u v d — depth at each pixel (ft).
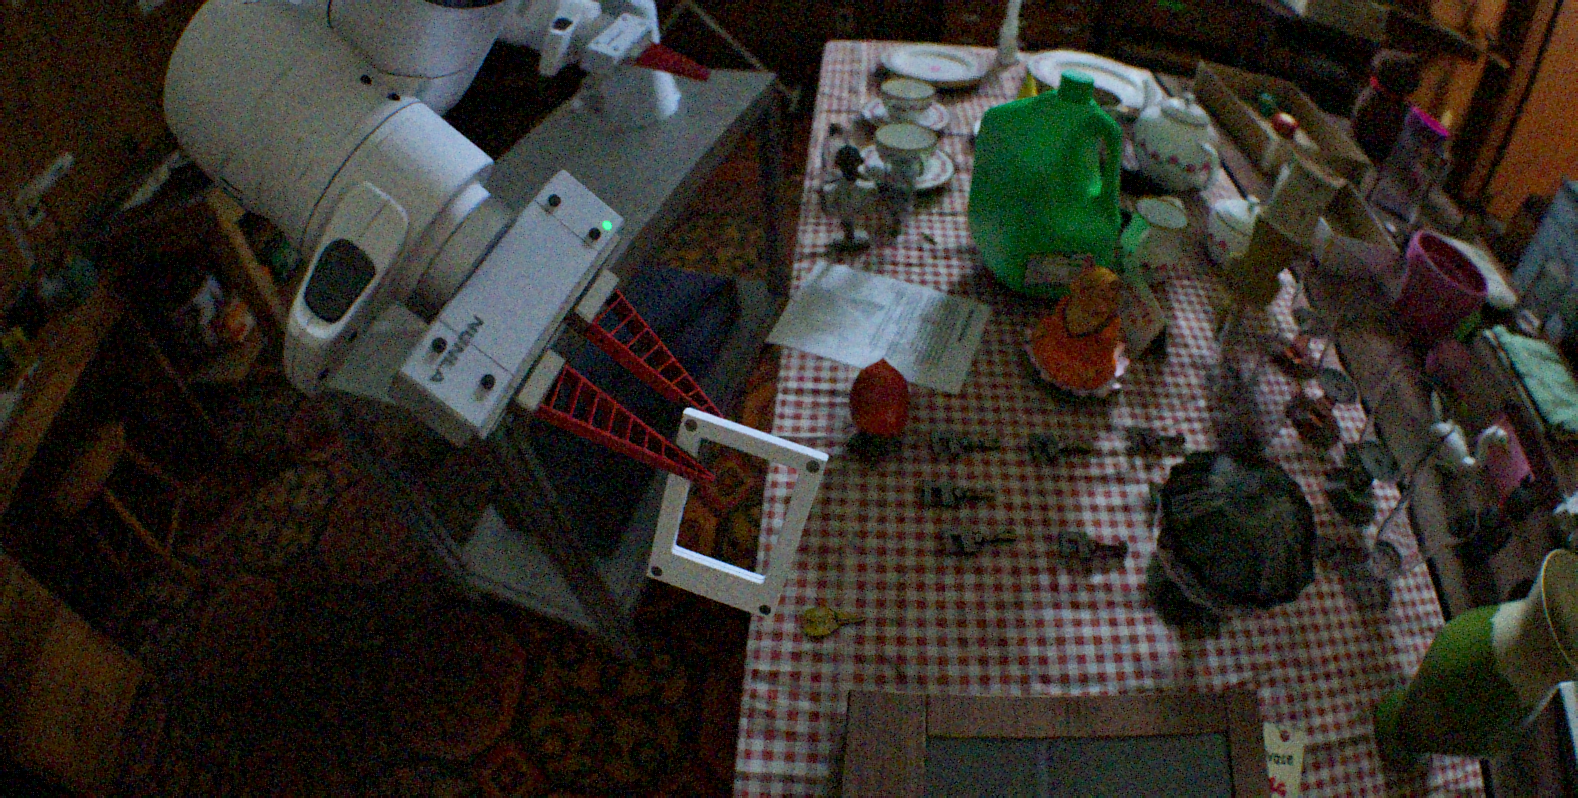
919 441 2.174
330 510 4.875
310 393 0.811
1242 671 1.689
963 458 2.134
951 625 1.809
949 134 3.384
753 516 4.882
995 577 1.892
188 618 4.174
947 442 2.171
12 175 2.564
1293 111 3.891
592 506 3.948
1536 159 7.203
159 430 4.684
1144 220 2.449
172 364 5.062
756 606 1.248
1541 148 6.997
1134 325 2.424
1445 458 2.030
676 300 5.013
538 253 0.969
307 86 0.663
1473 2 5.954
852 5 8.185
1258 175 3.336
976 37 7.224
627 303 1.096
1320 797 1.445
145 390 4.209
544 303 0.962
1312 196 1.935
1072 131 2.028
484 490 5.008
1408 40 6.973
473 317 0.882
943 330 2.469
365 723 3.851
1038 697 1.419
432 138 0.789
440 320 0.848
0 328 2.429
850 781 1.321
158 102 4.252
